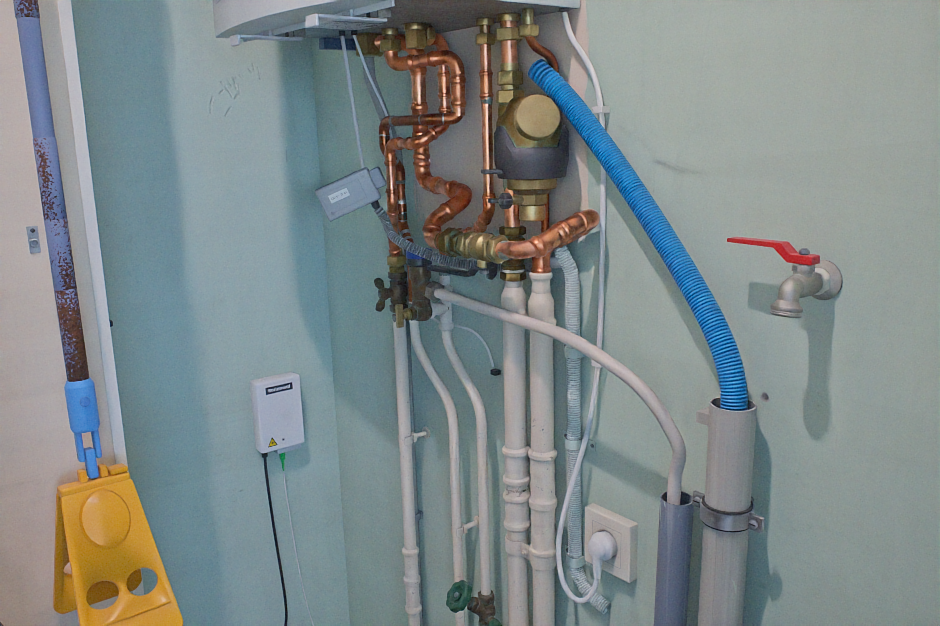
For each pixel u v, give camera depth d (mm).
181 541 1594
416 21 1134
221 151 1526
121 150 1418
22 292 982
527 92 1151
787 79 846
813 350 871
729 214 926
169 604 981
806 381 883
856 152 802
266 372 1651
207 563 1635
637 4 980
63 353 961
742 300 930
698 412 966
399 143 1253
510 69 1091
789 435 909
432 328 1426
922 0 733
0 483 999
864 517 854
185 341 1539
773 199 880
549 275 1107
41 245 987
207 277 1546
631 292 1058
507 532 1243
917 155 758
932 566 805
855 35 785
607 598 1183
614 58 1020
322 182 1654
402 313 1252
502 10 1051
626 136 1025
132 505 999
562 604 1265
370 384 1627
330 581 1824
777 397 914
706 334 915
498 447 1331
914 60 747
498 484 1346
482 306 1154
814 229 849
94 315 1037
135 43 1405
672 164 977
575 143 1094
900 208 777
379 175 1230
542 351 1125
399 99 1398
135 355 1486
